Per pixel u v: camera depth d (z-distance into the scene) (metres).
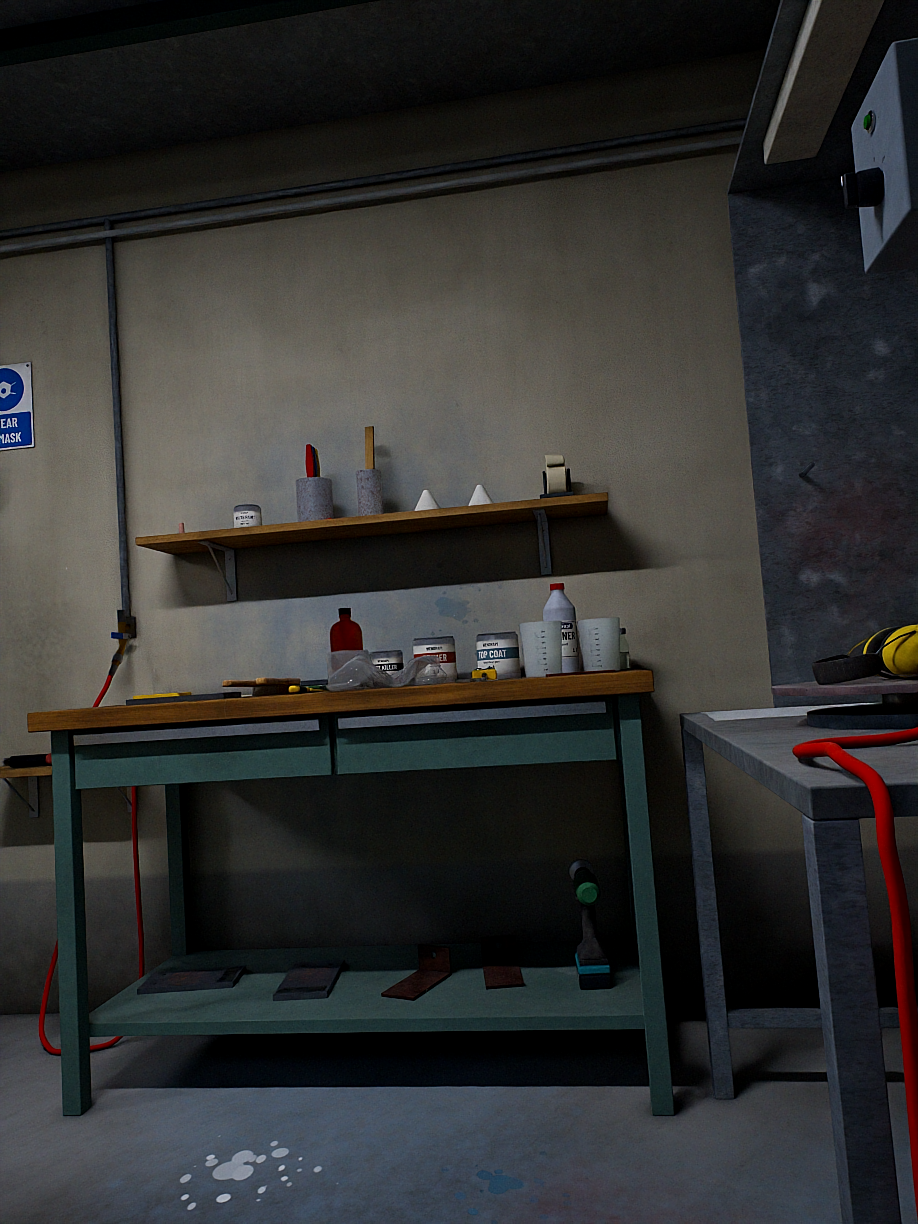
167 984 2.254
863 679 1.500
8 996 2.694
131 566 2.717
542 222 2.591
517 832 2.500
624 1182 1.598
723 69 2.540
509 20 2.346
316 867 2.578
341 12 2.278
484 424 2.582
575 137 2.592
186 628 2.680
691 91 2.550
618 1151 1.700
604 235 2.562
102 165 2.809
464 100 2.647
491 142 2.628
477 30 2.373
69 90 2.501
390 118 2.678
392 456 2.617
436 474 2.594
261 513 2.666
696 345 2.506
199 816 2.639
